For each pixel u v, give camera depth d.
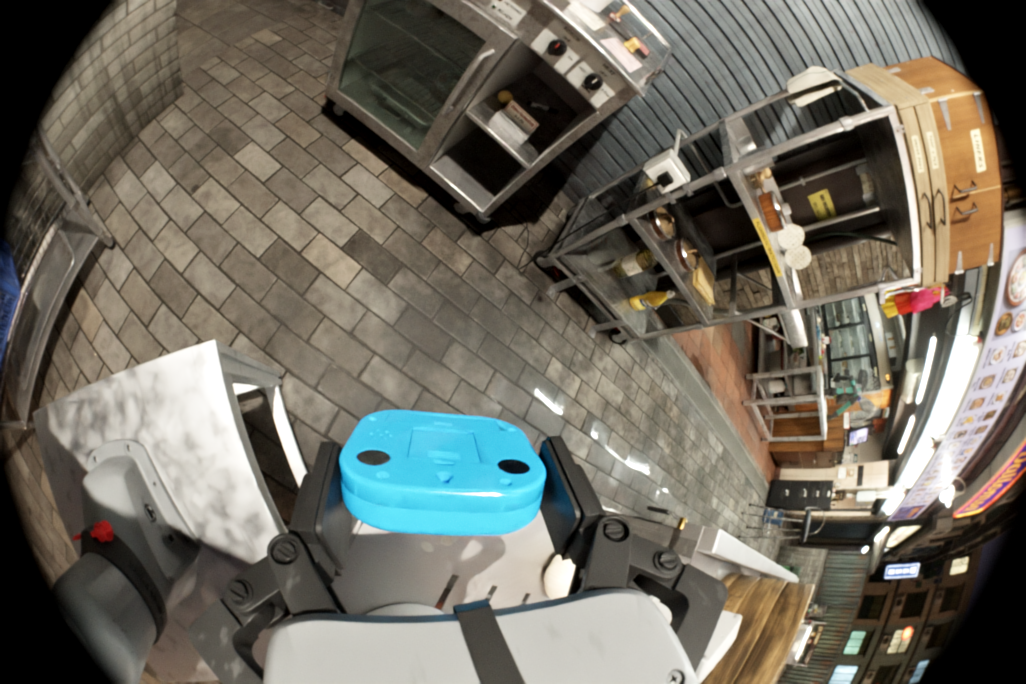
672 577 0.076
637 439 1.670
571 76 0.573
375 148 1.069
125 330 0.486
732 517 2.466
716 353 2.448
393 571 0.190
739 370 2.784
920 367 1.499
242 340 0.754
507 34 0.507
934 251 0.340
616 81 0.541
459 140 1.070
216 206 0.708
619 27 0.603
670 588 0.076
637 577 0.086
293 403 0.826
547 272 1.466
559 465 0.110
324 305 0.919
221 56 0.618
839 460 2.581
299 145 0.891
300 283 0.881
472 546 0.228
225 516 0.246
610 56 0.492
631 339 1.505
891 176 0.391
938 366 0.837
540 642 0.050
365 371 0.971
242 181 0.764
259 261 0.805
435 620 0.054
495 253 1.317
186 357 0.250
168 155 0.559
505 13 0.475
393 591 0.186
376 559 0.185
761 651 0.265
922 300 0.723
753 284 1.387
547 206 1.536
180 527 0.197
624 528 0.091
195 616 0.165
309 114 0.909
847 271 0.964
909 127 0.206
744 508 2.691
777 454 3.225
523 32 0.510
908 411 2.019
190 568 0.180
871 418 3.008
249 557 0.250
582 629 0.053
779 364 3.052
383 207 1.069
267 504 0.290
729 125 0.836
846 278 0.991
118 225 0.446
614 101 0.586
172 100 0.502
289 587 0.053
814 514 3.691
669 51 0.645
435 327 1.130
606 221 1.457
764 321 3.157
